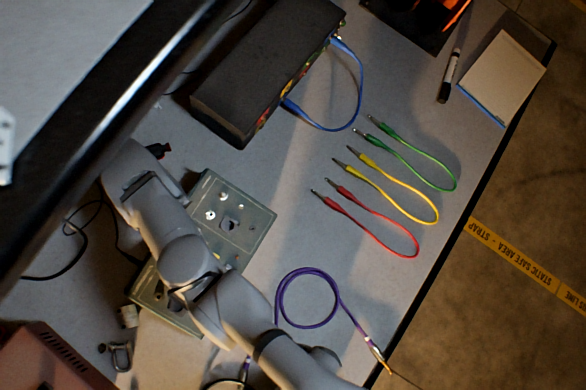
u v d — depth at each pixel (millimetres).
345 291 886
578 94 2016
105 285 820
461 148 985
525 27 1082
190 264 536
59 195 156
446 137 985
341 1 1014
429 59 1018
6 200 148
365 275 898
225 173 896
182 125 902
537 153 1915
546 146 1930
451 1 901
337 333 867
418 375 1650
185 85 916
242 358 832
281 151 922
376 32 1011
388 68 997
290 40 864
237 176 899
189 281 528
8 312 783
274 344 448
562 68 2031
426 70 1011
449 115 997
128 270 832
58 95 158
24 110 155
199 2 175
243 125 816
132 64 165
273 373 433
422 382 1647
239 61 839
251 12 974
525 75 1044
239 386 803
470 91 1010
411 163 960
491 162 991
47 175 153
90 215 841
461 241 1780
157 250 576
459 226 949
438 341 1687
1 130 141
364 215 922
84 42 163
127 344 787
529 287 1786
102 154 166
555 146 1938
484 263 1777
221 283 515
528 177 1885
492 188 1847
